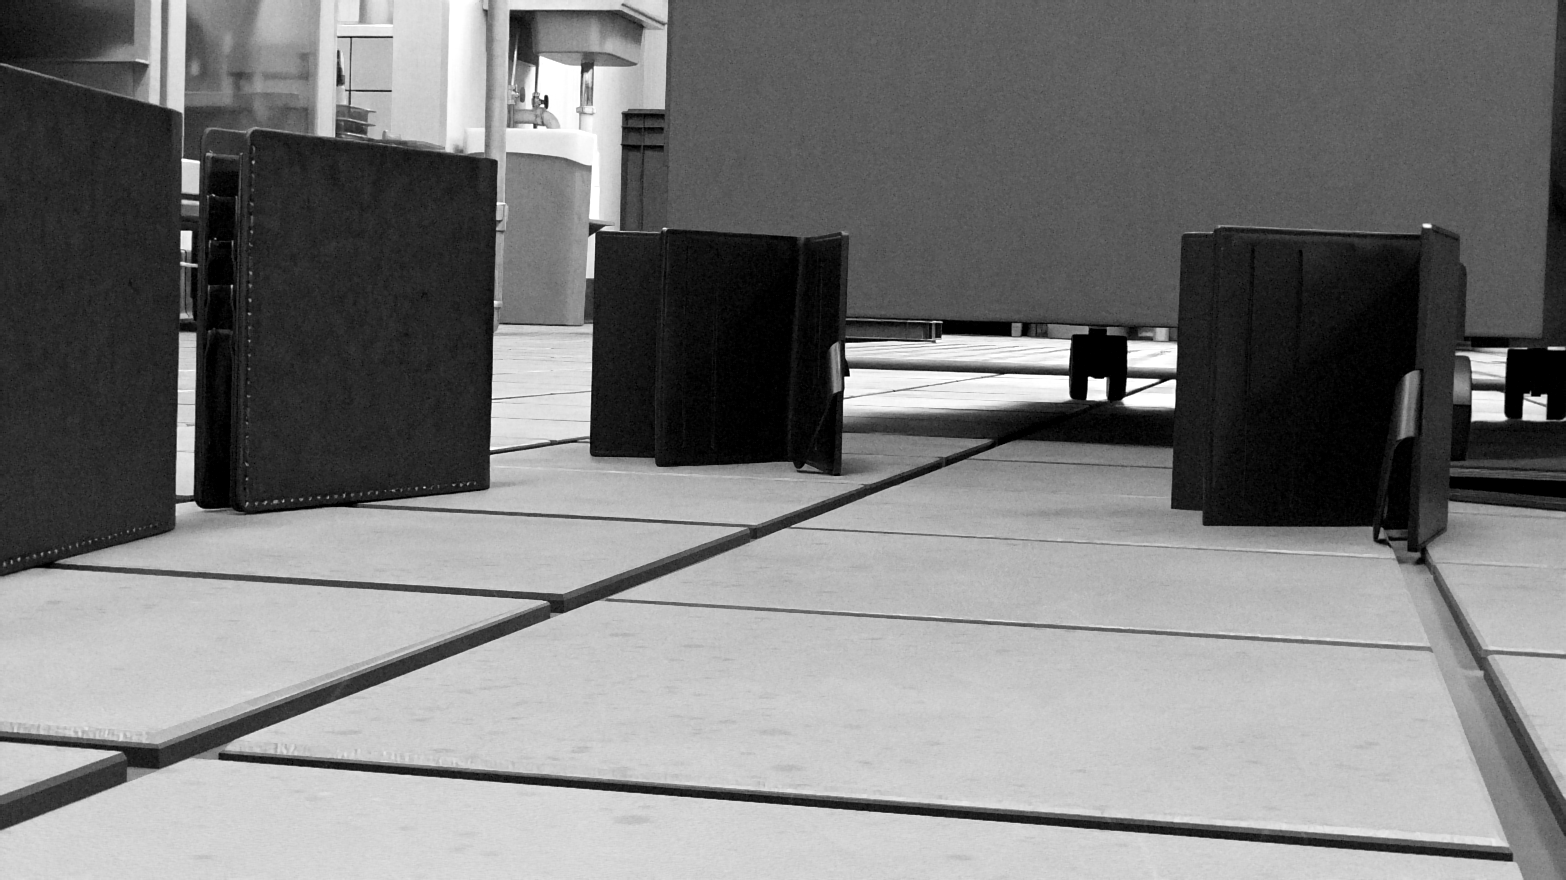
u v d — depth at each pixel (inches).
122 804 9.58
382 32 280.49
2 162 16.71
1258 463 24.38
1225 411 24.28
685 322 31.12
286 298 22.82
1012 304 39.23
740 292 31.79
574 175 232.71
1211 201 37.86
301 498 23.21
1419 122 36.54
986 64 39.26
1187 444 26.27
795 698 12.67
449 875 8.55
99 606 15.52
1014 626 15.91
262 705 12.15
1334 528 24.47
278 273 22.70
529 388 58.38
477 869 8.65
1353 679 13.98
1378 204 36.83
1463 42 36.25
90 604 15.61
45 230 17.53
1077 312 38.79
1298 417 24.46
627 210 171.74
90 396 18.54
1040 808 10.11
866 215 40.19
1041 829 9.65
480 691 12.57
